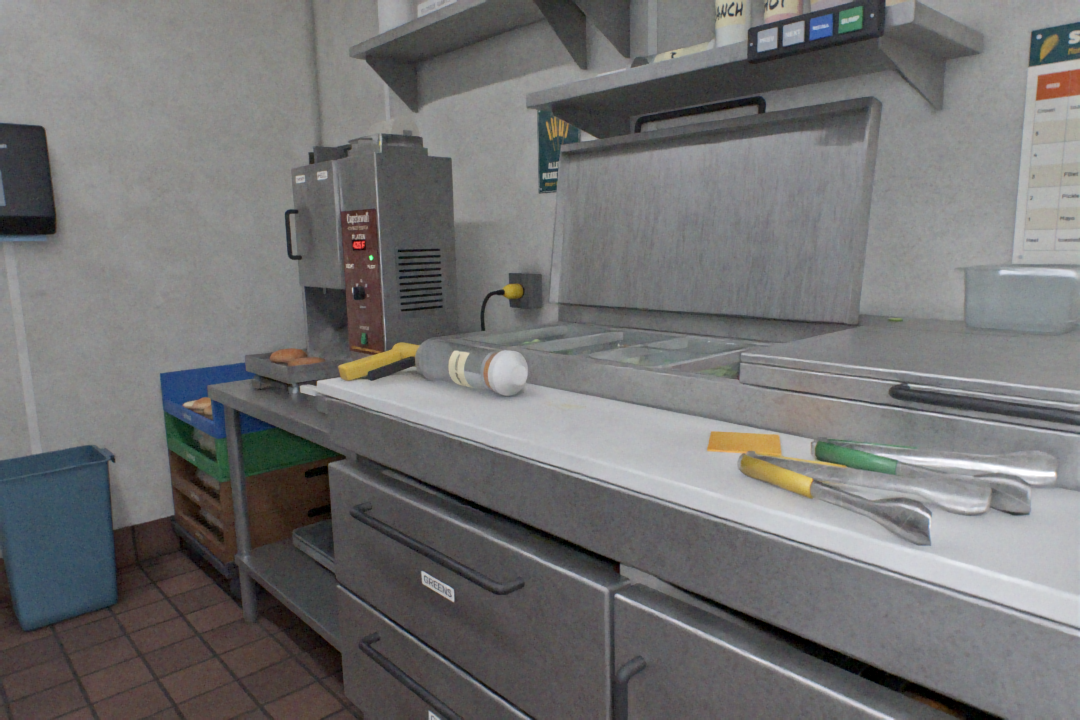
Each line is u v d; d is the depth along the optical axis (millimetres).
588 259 1716
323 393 1384
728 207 1438
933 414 825
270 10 2847
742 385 1005
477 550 1068
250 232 2885
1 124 2221
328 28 2879
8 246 2366
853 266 1225
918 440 840
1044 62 1184
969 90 1271
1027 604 543
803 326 1341
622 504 834
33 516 2220
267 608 2370
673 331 1564
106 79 2501
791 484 719
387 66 2398
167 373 2650
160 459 2748
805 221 1320
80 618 2332
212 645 2157
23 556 2217
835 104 1252
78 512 2301
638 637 846
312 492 2504
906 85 1345
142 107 2584
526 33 2063
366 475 1330
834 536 650
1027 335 1100
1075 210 1178
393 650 1304
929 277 1357
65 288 2485
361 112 2775
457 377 1271
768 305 1372
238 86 2796
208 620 2302
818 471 757
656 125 1770
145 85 2583
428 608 1194
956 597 577
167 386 2654
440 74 2381
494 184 2249
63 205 2456
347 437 1326
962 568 573
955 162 1301
